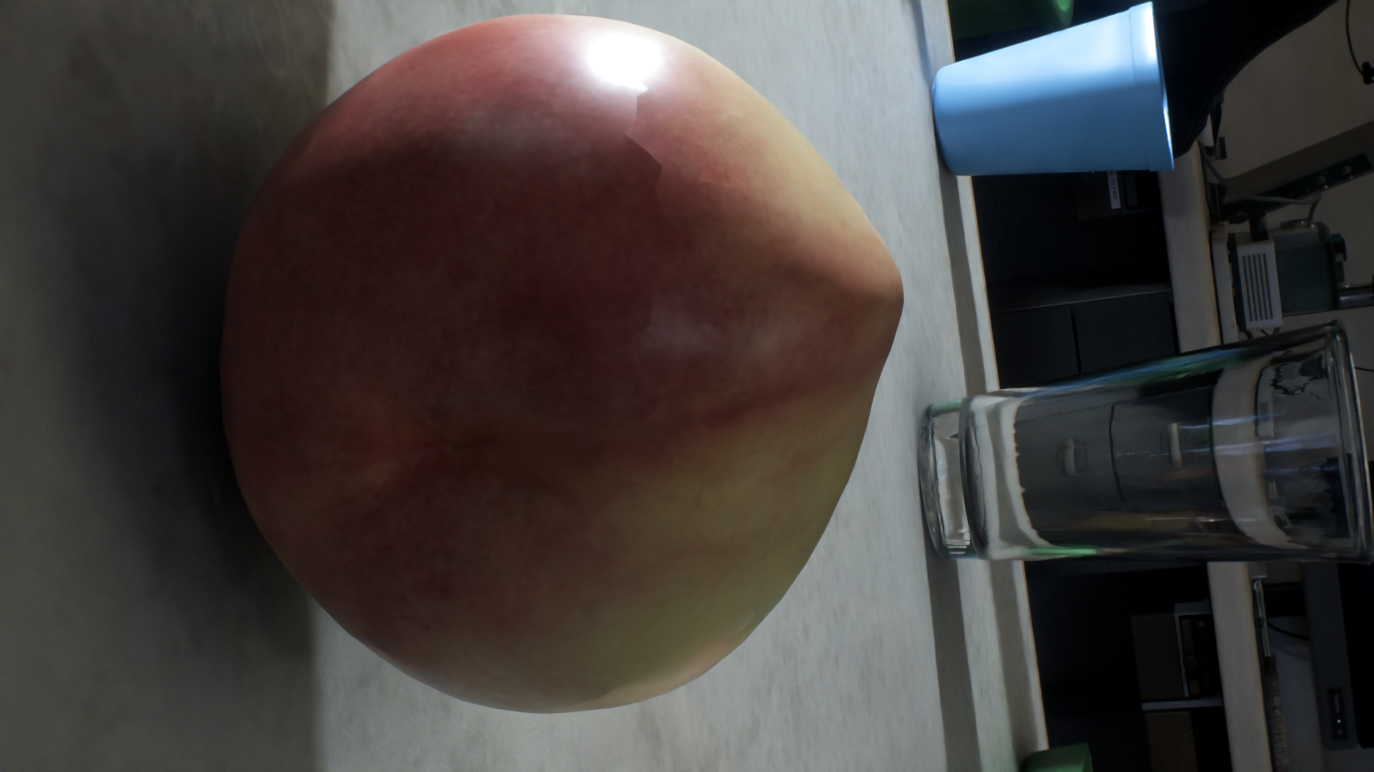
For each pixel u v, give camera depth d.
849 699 0.482
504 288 0.166
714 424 0.172
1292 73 3.048
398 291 0.169
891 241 0.621
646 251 0.167
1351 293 2.569
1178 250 2.185
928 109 0.736
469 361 0.168
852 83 0.587
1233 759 2.255
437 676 0.188
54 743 0.170
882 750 0.514
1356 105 3.024
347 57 0.245
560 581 0.176
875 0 0.646
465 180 0.168
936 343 0.687
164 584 0.190
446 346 0.168
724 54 0.436
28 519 0.170
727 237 0.171
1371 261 3.052
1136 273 2.608
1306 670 3.185
